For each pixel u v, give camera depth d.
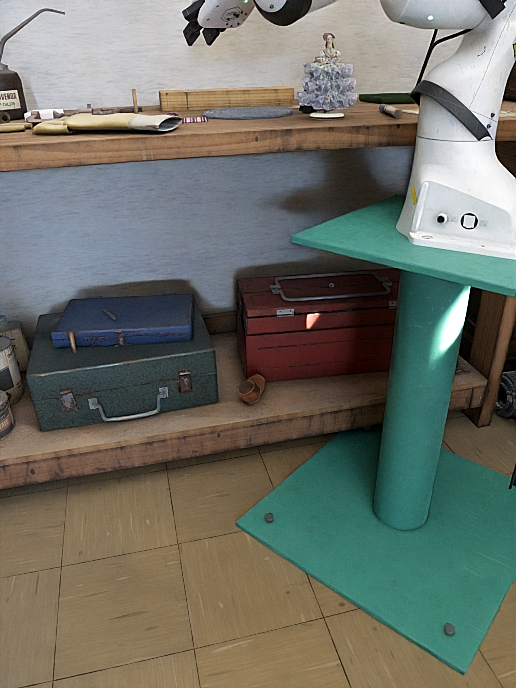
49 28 1.190
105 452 1.141
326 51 0.921
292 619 0.927
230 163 1.431
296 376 1.323
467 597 0.941
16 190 1.333
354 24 1.341
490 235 0.739
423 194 0.760
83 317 1.239
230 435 1.201
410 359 0.902
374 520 1.105
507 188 0.727
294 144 0.874
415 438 0.967
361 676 0.836
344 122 0.913
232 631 0.909
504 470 1.244
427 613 0.916
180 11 1.237
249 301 1.262
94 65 1.247
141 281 1.524
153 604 0.957
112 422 1.190
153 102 1.316
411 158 1.547
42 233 1.397
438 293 0.830
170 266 1.524
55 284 1.468
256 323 1.239
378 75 1.415
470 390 1.318
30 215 1.369
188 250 1.515
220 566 1.028
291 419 1.222
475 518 1.102
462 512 1.118
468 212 0.742
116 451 1.147
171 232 1.479
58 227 1.400
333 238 0.806
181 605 0.954
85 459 1.137
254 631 0.908
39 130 0.847
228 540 1.083
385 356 1.332
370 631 0.903
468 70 0.686
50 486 1.227
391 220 0.886
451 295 0.831
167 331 1.190
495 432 1.368
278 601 0.958
